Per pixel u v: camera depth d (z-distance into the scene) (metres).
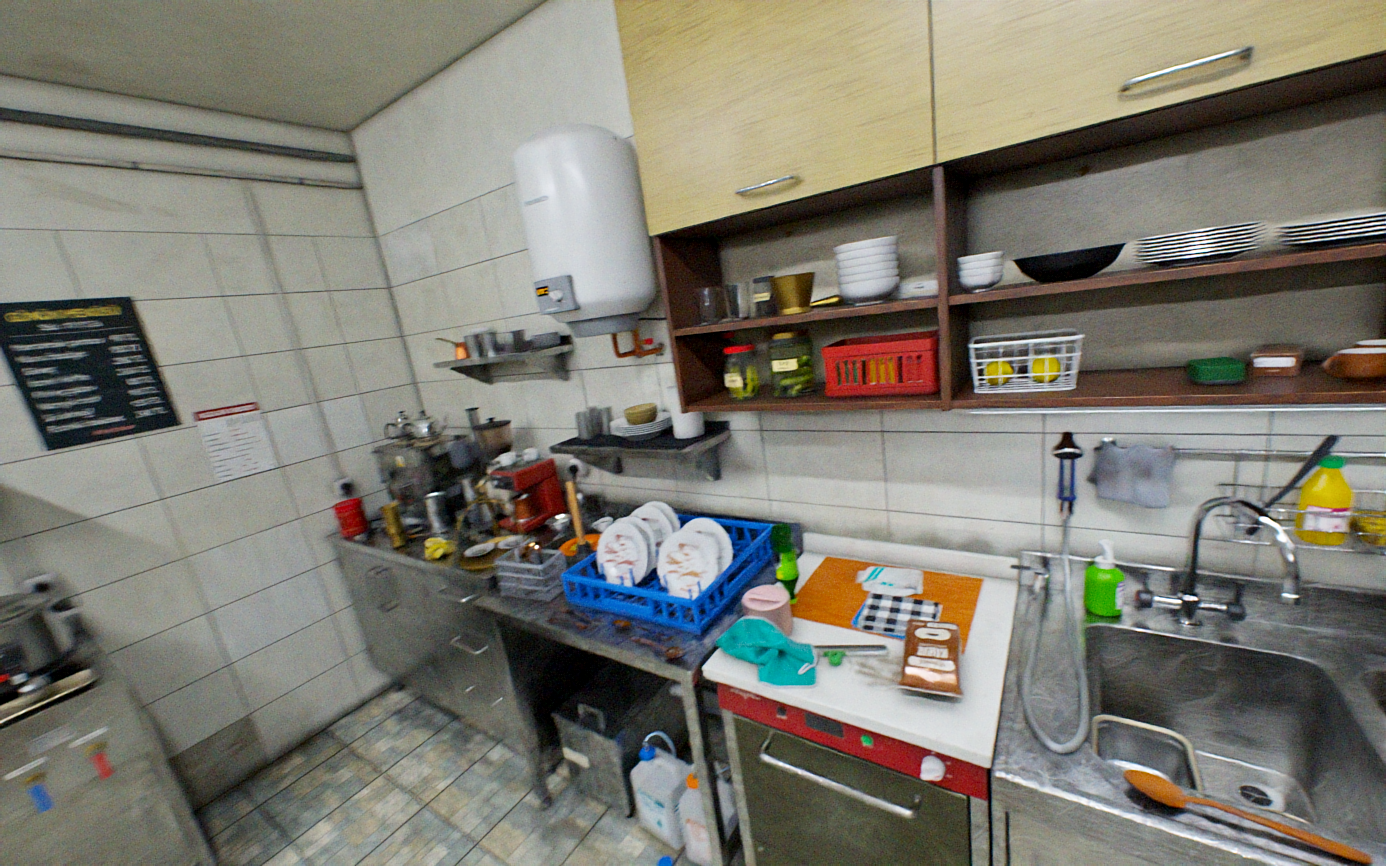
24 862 1.437
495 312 2.379
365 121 2.512
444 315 2.592
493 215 2.217
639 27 1.289
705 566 1.545
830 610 1.433
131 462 2.022
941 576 1.517
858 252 1.236
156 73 1.883
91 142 1.927
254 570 2.335
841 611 1.421
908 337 1.403
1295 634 1.131
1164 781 0.851
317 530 2.529
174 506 2.122
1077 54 0.884
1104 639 1.255
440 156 2.294
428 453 2.445
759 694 1.247
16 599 1.583
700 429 1.790
